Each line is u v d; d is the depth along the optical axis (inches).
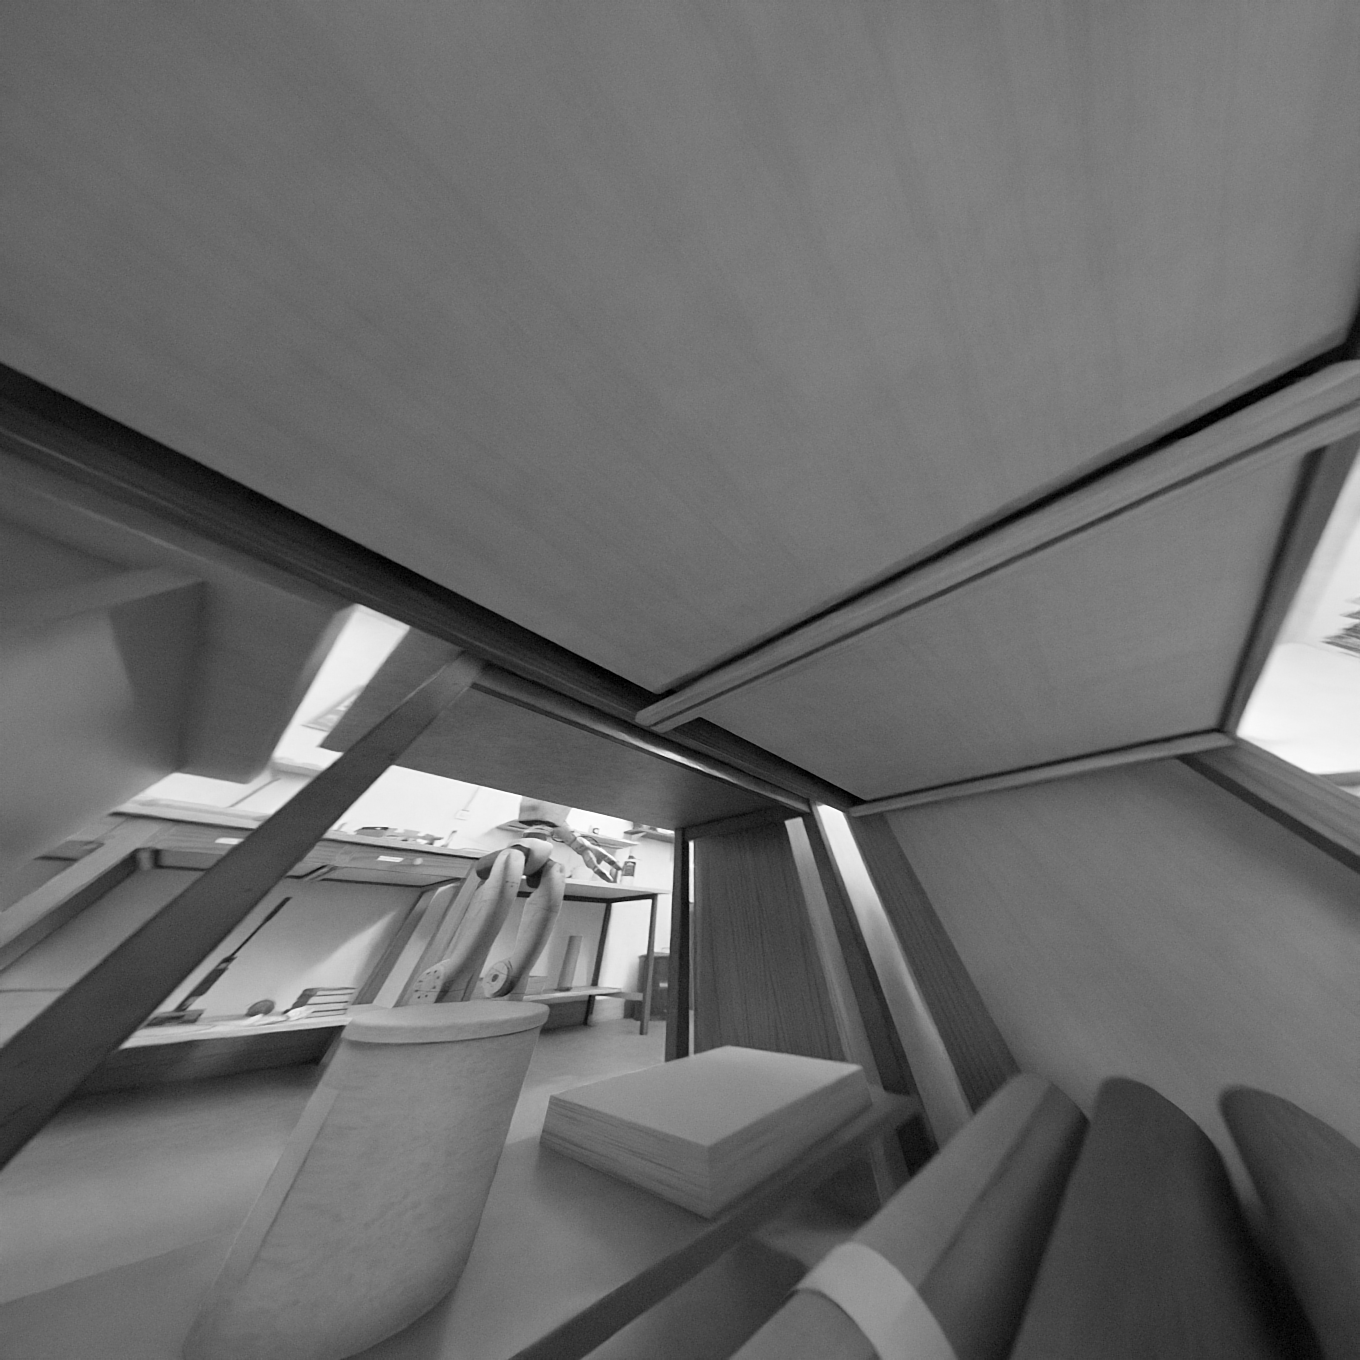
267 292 6.37
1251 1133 8.91
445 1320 8.81
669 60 4.72
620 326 6.74
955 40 4.63
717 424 8.02
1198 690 16.57
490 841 91.82
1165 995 18.09
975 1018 18.93
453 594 14.03
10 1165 28.70
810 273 6.22
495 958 77.49
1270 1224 6.74
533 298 6.44
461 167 5.36
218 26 4.53
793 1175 14.33
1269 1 4.45
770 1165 14.44
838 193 5.56
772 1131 15.34
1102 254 6.07
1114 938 20.24
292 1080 46.87
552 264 6.13
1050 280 6.30
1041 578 11.44
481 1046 12.24
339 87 4.86
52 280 6.24
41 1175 27.40
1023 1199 7.96
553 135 5.15
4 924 35.37
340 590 11.27
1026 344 6.98
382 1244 9.09
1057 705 17.54
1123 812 23.36
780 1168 14.66
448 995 29.19
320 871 54.69
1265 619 12.61
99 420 9.23
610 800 41.28
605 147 5.23
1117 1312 4.68
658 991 86.59
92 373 7.25
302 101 4.93
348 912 67.00
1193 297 6.48
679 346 6.97
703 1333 15.89
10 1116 6.35
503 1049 12.61
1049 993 20.38
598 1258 10.54
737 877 44.63
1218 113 5.04
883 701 17.17
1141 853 21.71
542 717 26.30
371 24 4.53
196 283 6.28
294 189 5.51
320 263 6.10
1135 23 4.55
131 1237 21.42
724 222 5.78
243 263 6.10
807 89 4.89
